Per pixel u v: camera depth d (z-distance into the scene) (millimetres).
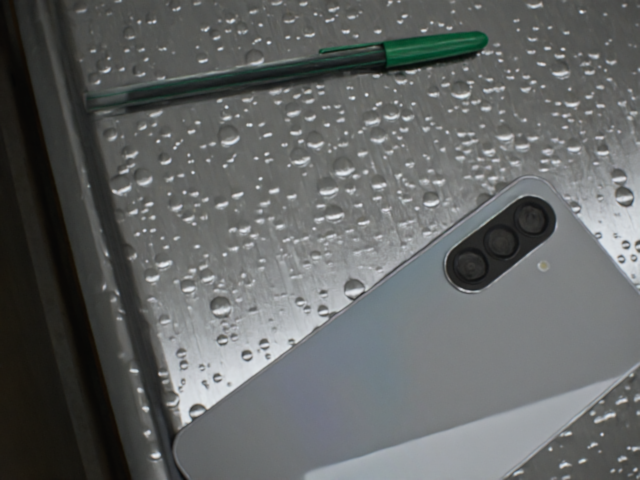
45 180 1342
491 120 463
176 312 429
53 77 409
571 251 442
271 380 417
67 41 455
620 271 441
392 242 445
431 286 433
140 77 456
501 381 424
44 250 1153
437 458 414
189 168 446
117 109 451
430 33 473
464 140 460
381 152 455
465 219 442
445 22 475
